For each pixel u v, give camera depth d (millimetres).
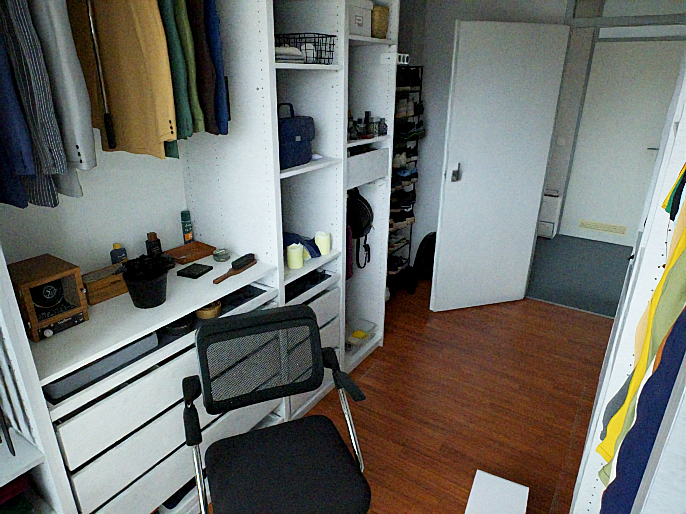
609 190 4861
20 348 1153
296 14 2104
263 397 1653
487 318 3452
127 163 1887
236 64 1748
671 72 4279
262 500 1371
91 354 1333
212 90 1519
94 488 1429
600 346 3104
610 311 3568
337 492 1400
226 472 1476
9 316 1116
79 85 1167
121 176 1877
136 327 1477
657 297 708
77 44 1557
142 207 1988
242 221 1998
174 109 1410
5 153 1138
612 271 4302
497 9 3252
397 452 2219
